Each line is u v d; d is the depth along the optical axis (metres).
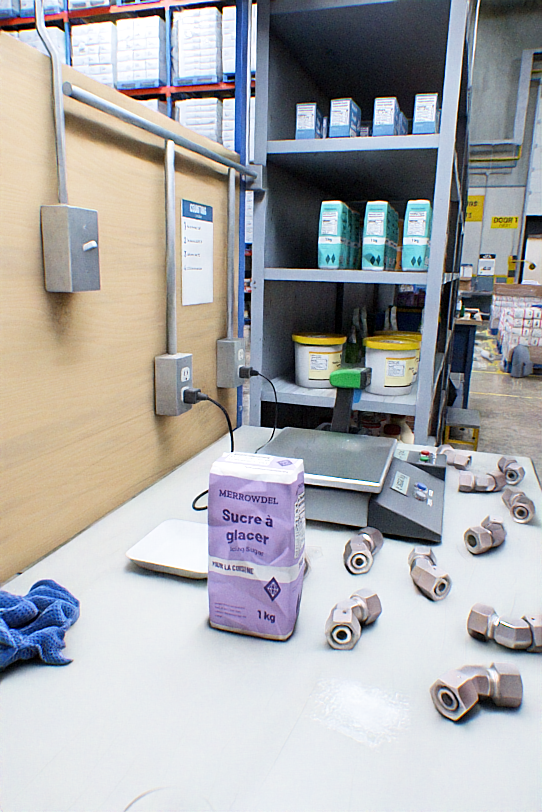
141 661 0.647
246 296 14.256
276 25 1.499
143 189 1.032
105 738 0.541
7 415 0.771
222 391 1.473
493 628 0.685
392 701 0.598
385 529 0.951
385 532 0.952
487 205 15.995
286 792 0.490
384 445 1.134
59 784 0.492
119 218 0.971
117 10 12.477
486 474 1.184
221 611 0.692
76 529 0.942
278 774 0.508
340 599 0.780
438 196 1.398
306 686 0.616
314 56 1.710
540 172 15.364
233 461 0.674
